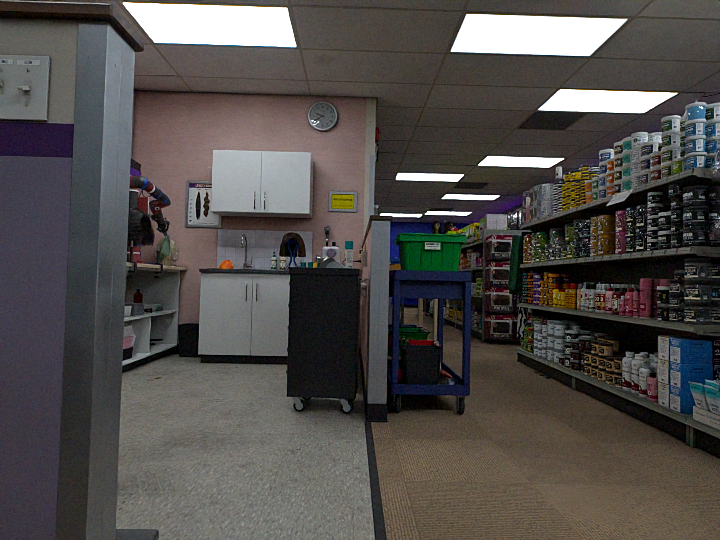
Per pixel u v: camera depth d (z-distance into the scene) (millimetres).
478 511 1598
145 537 1192
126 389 3198
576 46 3747
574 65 4071
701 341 2387
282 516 1532
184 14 3426
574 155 6858
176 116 4841
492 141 6280
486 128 5756
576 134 5916
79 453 800
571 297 3673
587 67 4108
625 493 1766
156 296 4752
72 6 811
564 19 3373
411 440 2302
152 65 4272
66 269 811
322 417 2653
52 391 804
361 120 4870
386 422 2588
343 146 4859
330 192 4828
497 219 6408
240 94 4859
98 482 830
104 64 822
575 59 3963
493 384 3644
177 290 4757
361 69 4246
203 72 4386
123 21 852
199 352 4232
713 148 2389
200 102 4850
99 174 815
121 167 885
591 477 1907
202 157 4832
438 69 4201
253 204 4512
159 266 4100
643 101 4816
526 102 4916
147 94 4844
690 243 2387
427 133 6010
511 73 4252
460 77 4359
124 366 3778
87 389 803
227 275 4258
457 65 4121
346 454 2095
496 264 6101
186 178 4823
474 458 2084
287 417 2637
